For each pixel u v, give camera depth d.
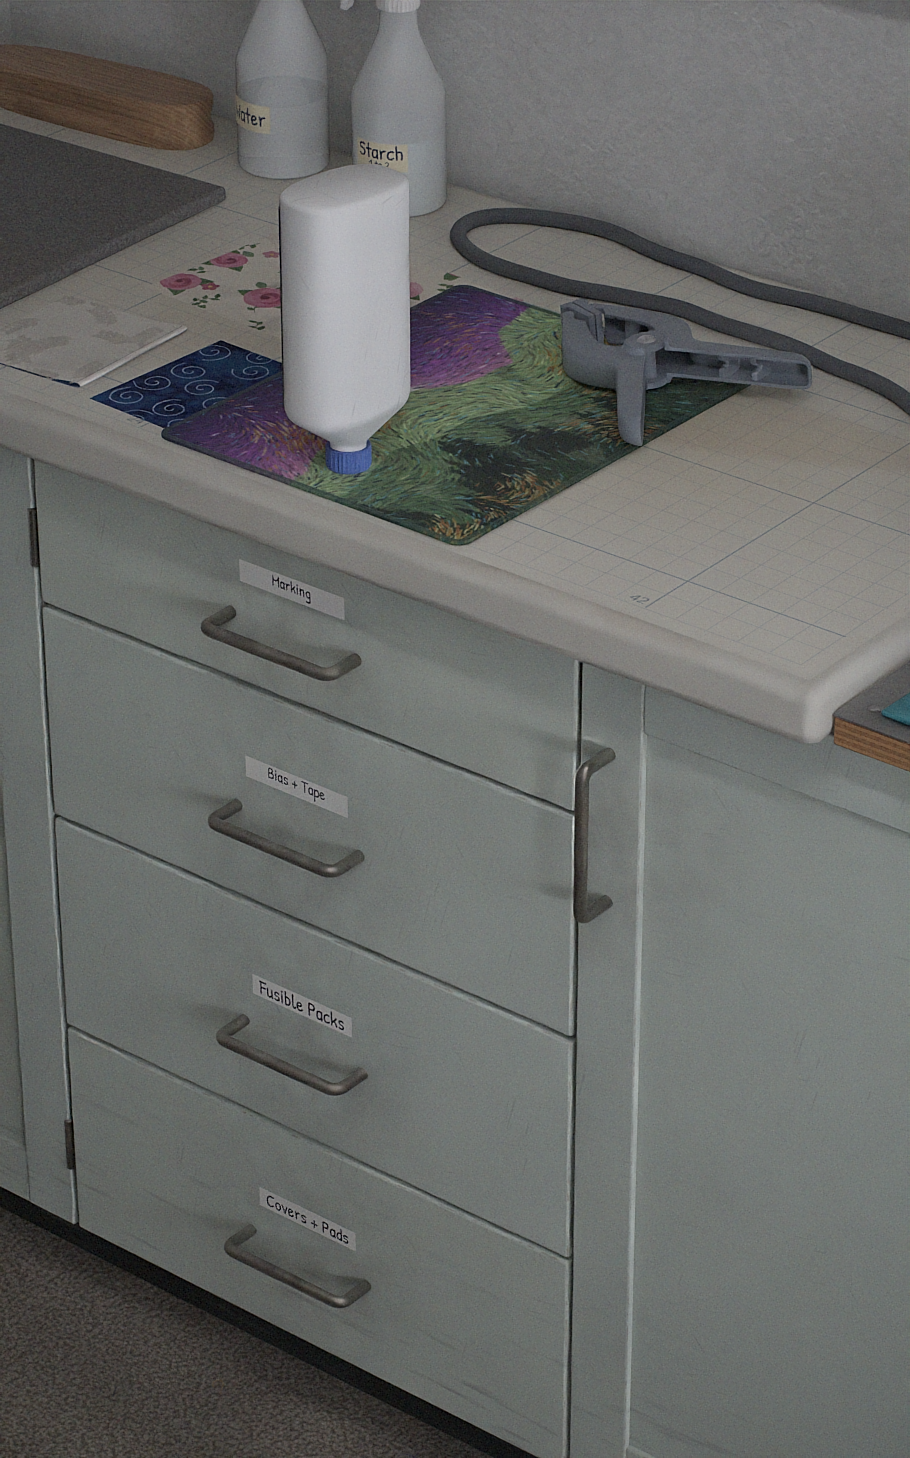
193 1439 3.346
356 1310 3.246
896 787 2.671
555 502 2.872
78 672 3.149
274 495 2.885
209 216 3.329
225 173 3.411
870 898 2.732
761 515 2.855
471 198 3.363
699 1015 2.879
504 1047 3.012
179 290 3.196
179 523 3.008
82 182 3.360
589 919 2.861
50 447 3.003
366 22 3.404
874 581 2.769
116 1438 3.346
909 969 2.735
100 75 3.499
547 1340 3.113
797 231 3.207
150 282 3.210
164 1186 3.340
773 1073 2.855
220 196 3.349
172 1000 3.236
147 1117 3.318
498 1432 3.195
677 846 2.826
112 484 2.979
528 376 3.049
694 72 3.208
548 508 2.864
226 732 3.067
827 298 3.156
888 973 2.749
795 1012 2.818
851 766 2.689
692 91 3.217
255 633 3.003
